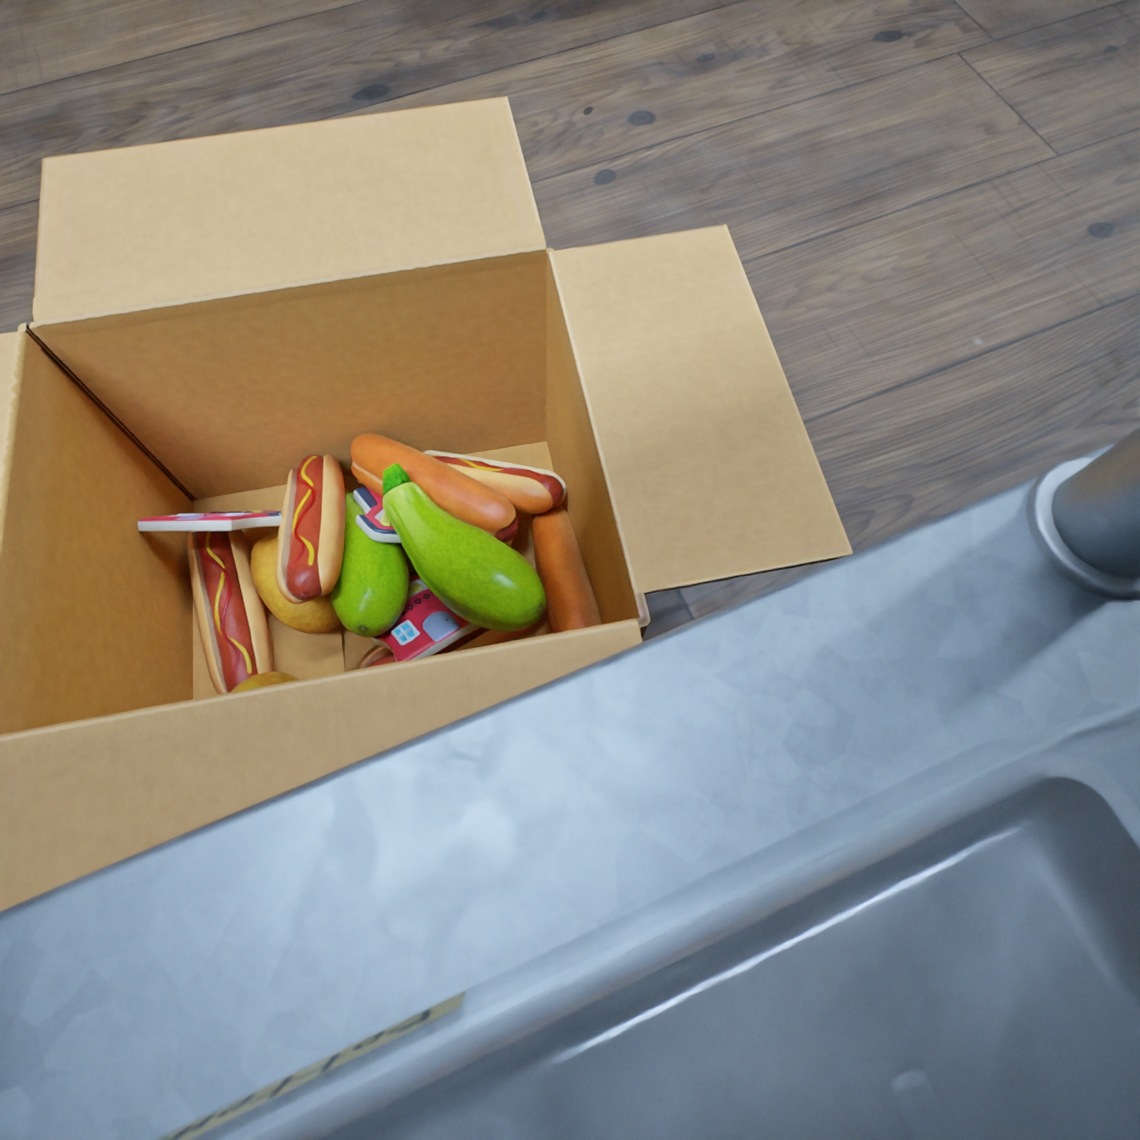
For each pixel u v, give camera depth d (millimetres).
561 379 452
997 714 229
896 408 628
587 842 215
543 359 507
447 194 422
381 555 498
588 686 233
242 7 851
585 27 833
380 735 305
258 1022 197
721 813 218
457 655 319
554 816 218
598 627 324
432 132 437
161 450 519
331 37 829
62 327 399
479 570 448
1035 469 603
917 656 236
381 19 841
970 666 235
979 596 244
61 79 803
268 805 219
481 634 517
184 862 213
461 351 482
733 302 393
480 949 204
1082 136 758
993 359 647
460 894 209
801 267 690
